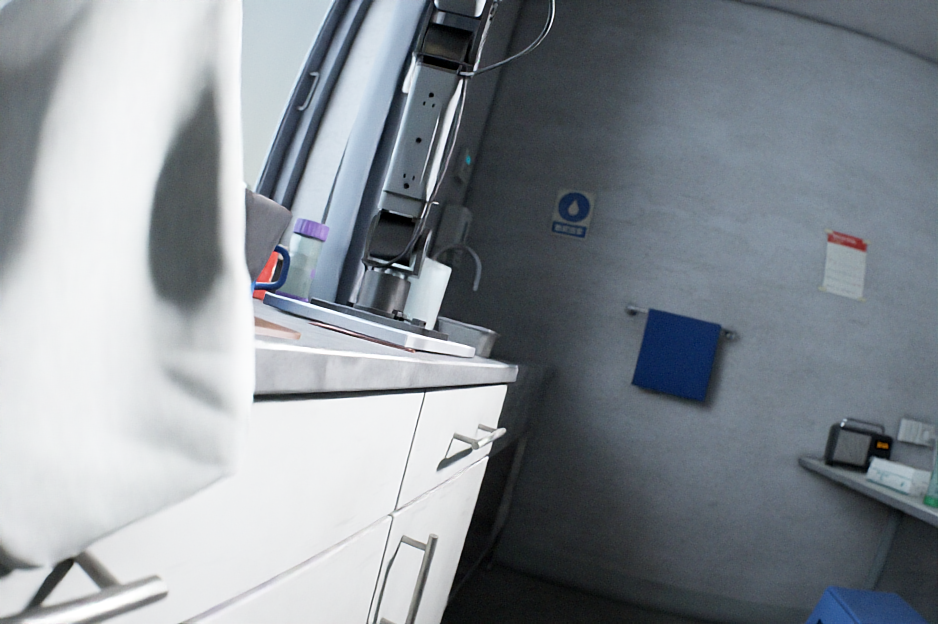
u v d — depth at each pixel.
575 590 1.636
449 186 1.852
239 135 0.158
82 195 0.109
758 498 1.520
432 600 0.749
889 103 1.539
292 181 1.165
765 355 1.598
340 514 0.368
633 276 1.787
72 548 0.112
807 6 1.632
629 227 1.818
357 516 0.400
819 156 1.625
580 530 1.691
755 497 1.524
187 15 0.140
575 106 1.957
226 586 0.238
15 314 0.090
